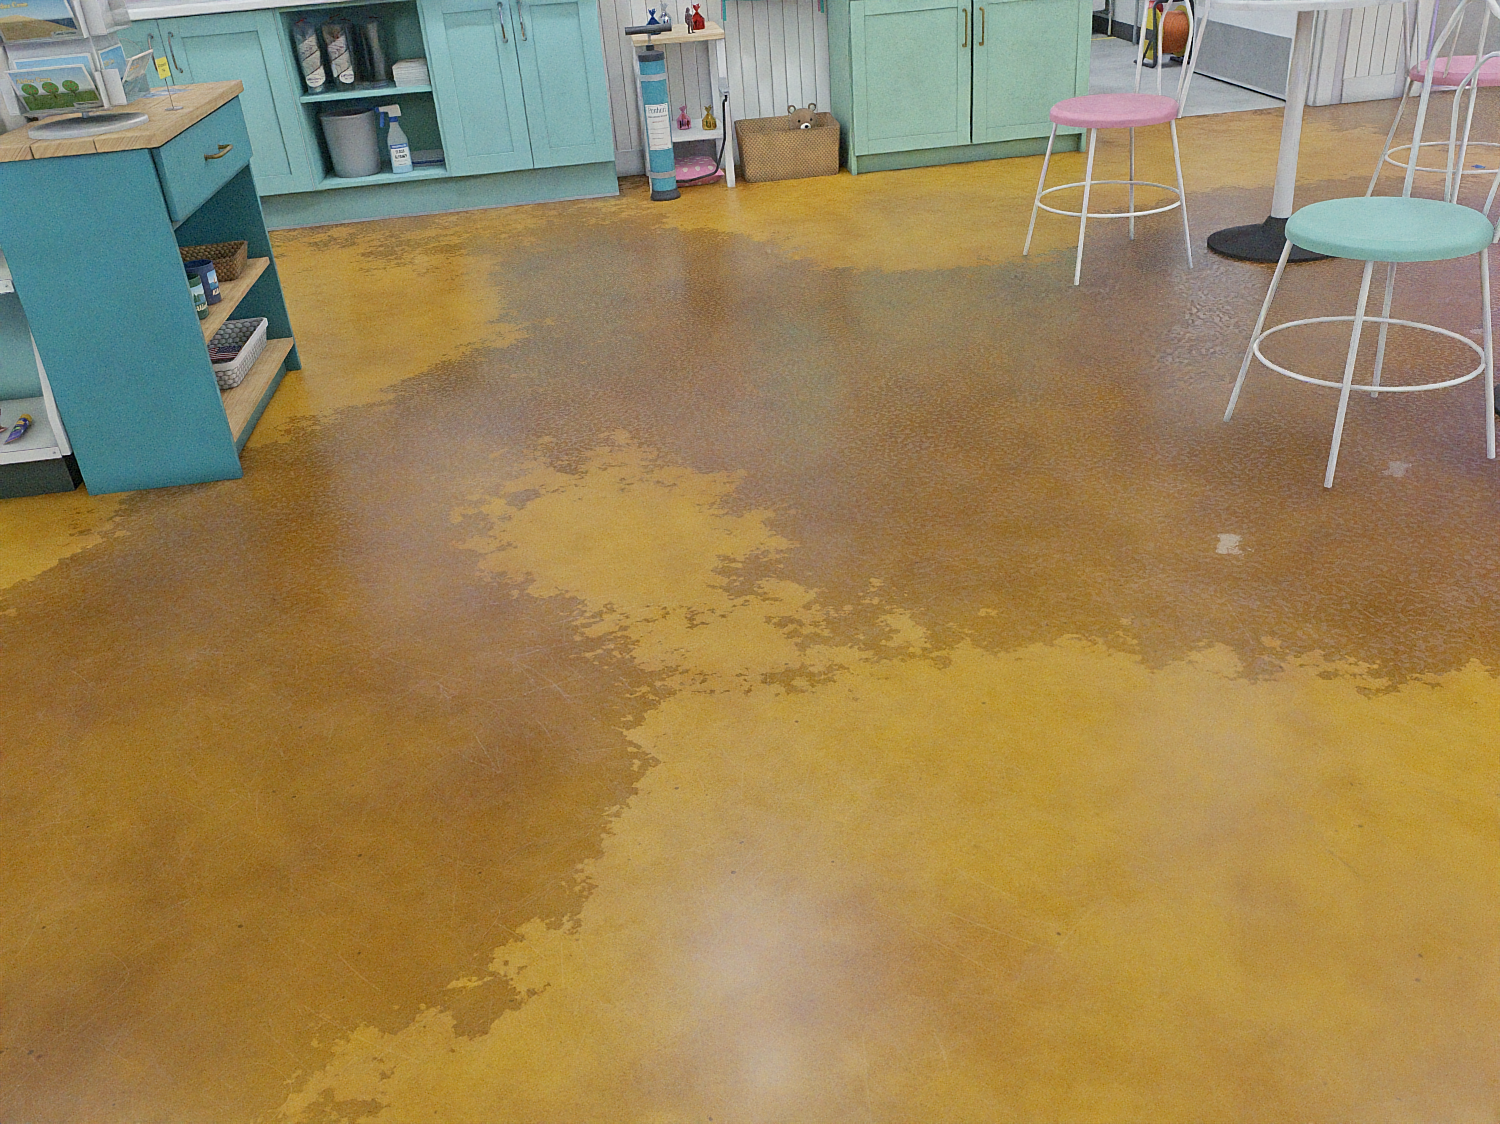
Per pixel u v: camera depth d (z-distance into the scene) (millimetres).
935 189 5050
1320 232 2472
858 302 3855
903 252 4296
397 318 4062
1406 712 1915
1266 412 2919
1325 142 5266
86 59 2628
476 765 1970
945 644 2171
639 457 2958
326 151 5407
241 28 4863
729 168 5319
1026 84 5265
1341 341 3275
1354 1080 1367
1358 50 5842
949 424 2993
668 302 3998
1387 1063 1382
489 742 2021
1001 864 1695
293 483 2975
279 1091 1458
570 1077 1446
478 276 4426
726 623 2284
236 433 3022
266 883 1769
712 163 5427
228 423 2972
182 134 2844
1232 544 2398
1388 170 4782
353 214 5291
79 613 2496
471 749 2008
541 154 5209
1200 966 1519
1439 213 2524
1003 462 2789
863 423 3037
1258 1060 1398
